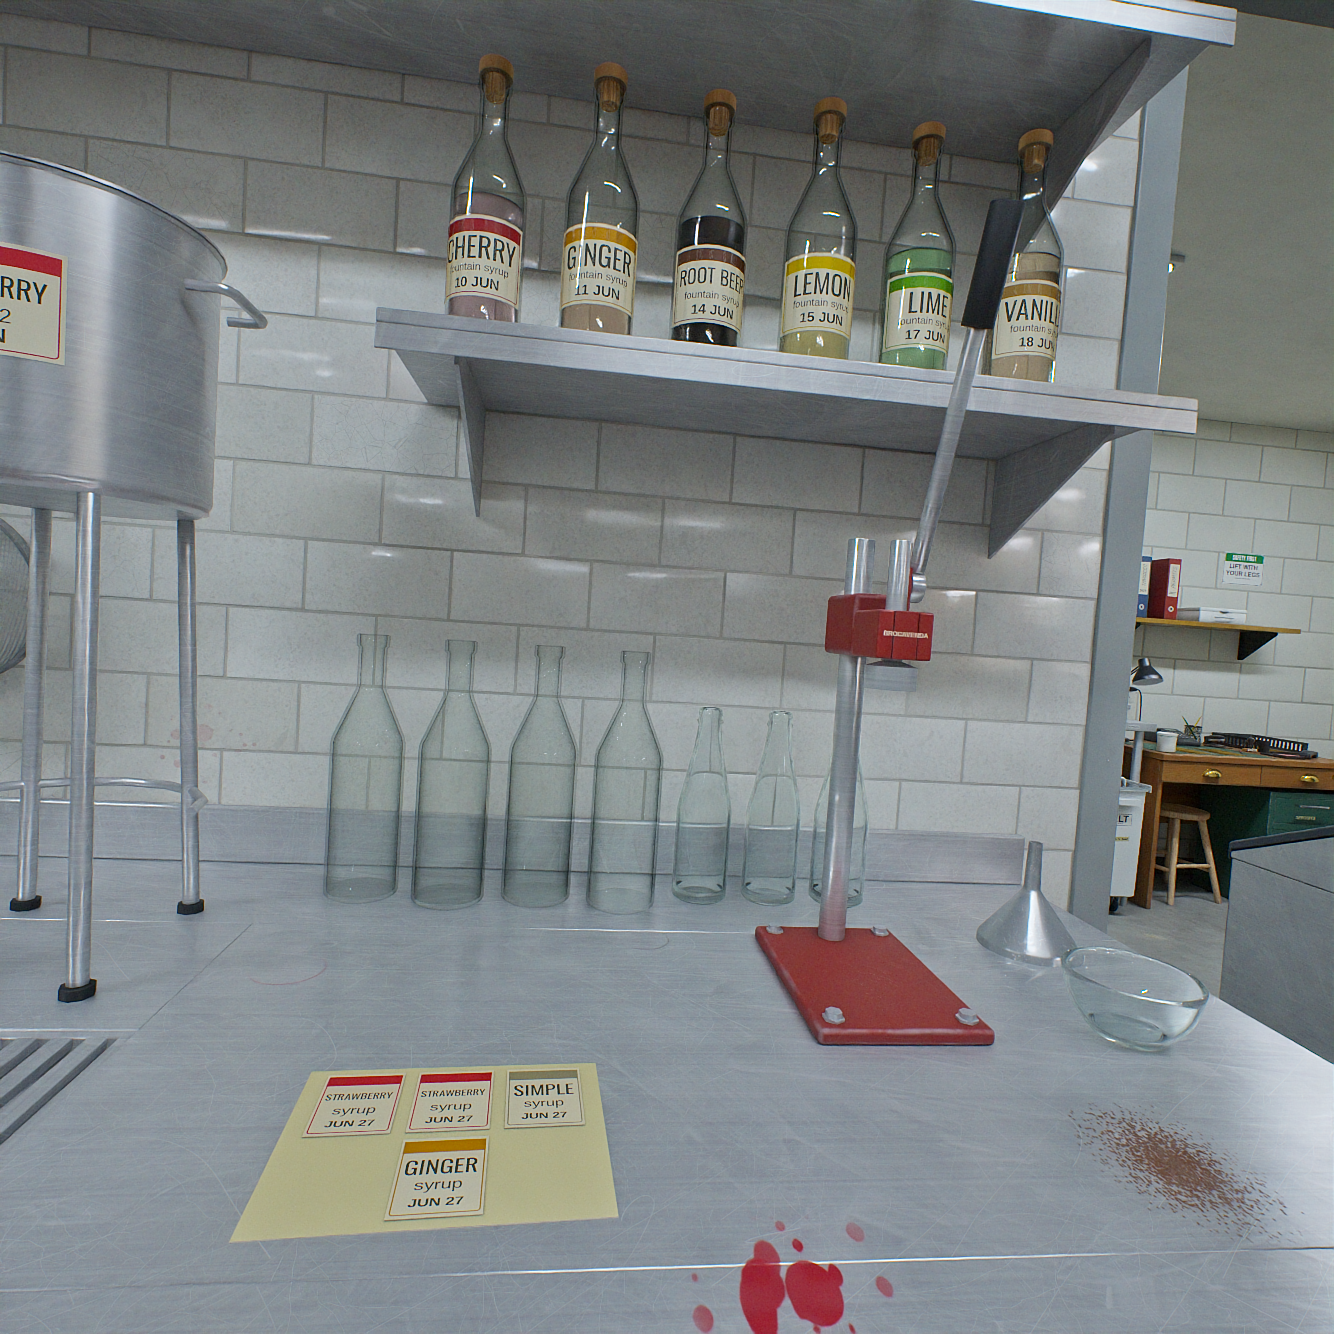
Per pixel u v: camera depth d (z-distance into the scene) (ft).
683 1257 1.136
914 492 3.011
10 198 1.620
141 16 2.526
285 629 2.765
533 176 2.785
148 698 2.727
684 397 2.505
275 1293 1.033
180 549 2.176
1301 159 6.840
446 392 2.627
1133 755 12.305
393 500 2.786
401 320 2.035
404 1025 1.726
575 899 2.593
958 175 2.967
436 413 2.788
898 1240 1.197
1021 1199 1.306
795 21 2.364
